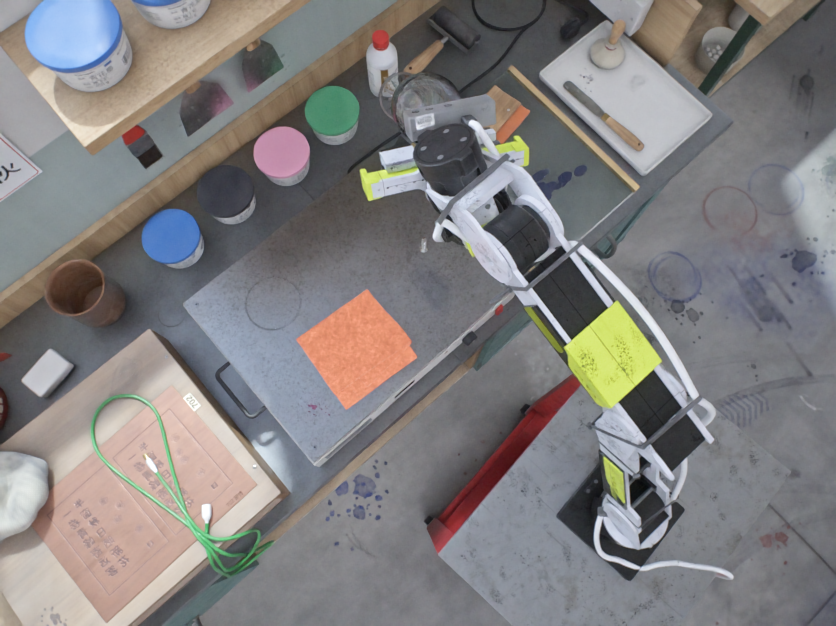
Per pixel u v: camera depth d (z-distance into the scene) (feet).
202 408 3.641
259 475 3.552
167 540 3.457
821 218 7.318
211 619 6.199
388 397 3.670
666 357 6.893
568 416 3.572
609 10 4.452
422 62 4.469
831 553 6.405
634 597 3.339
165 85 2.596
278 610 6.226
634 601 3.334
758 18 5.759
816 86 7.754
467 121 2.155
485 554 3.386
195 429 3.606
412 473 6.564
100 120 2.554
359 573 6.319
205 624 6.187
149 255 3.976
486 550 3.391
